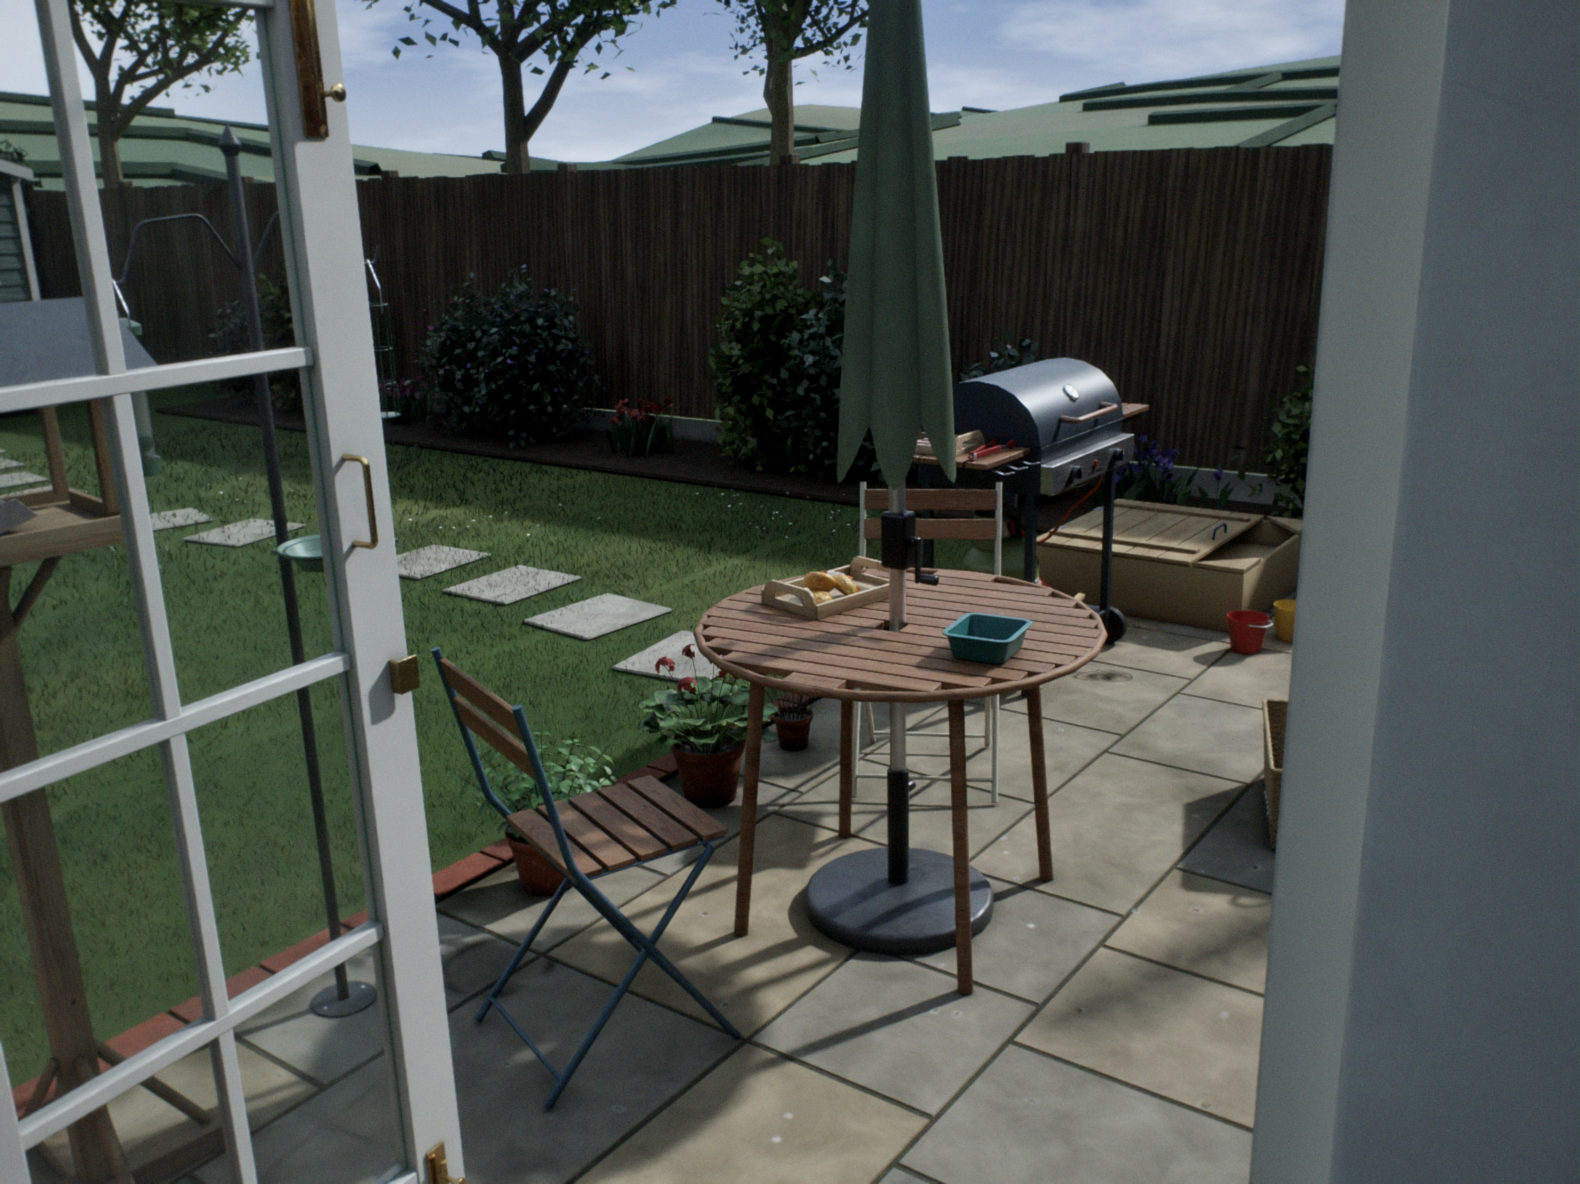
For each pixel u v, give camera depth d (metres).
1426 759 0.335
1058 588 5.717
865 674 2.865
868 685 2.824
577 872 2.568
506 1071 2.810
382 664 1.977
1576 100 0.284
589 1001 3.042
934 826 3.813
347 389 1.861
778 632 3.146
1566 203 0.290
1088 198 7.496
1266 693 4.704
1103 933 3.255
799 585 3.433
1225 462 7.402
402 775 2.038
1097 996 3.007
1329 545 0.462
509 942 3.295
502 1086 2.763
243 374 1.732
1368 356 0.439
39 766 1.578
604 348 9.861
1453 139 0.299
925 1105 2.671
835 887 3.386
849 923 3.237
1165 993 3.011
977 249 7.957
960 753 2.916
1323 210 6.801
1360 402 0.444
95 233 1.548
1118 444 4.862
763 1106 2.682
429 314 10.861
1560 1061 0.334
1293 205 6.883
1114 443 4.832
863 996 3.032
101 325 1.569
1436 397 0.314
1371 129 0.423
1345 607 0.463
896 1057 2.819
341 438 1.864
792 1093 2.717
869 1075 2.765
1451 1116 0.353
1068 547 5.644
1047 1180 2.463
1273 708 4.007
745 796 3.195
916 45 2.801
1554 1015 0.332
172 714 1.710
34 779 1.570
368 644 1.951
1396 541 0.327
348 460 1.864
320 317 1.809
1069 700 4.692
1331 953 0.495
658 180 9.195
